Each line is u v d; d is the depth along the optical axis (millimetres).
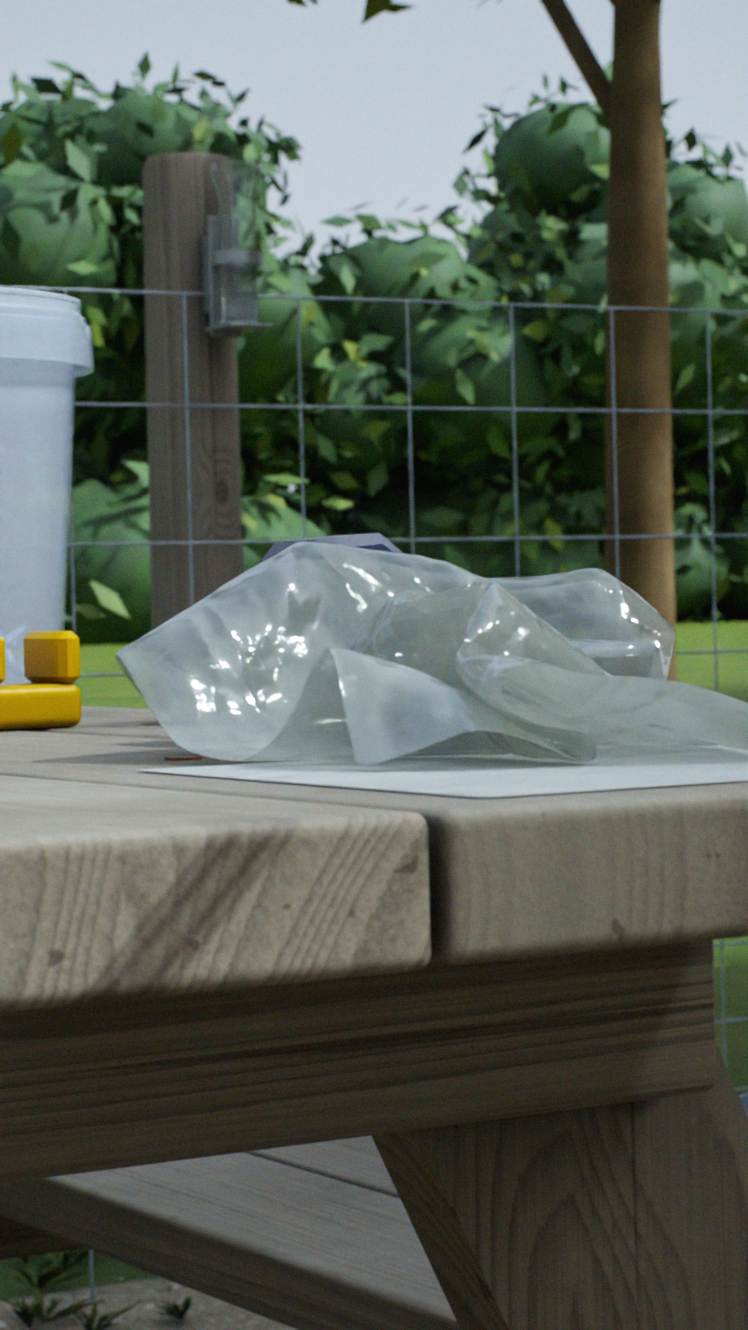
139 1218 1836
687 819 770
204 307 3614
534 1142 1100
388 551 1104
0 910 670
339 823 716
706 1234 1140
